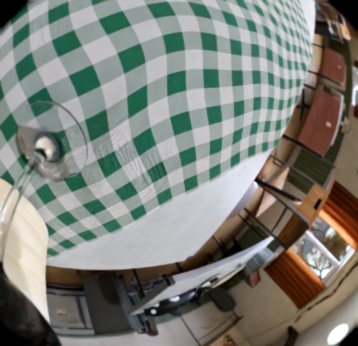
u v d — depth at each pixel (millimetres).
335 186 1430
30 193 104
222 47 118
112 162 141
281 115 236
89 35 63
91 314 828
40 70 57
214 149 199
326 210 1486
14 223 68
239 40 117
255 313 1818
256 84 168
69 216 146
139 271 1871
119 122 124
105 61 86
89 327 963
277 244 2114
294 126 1801
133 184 168
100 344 839
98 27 61
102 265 229
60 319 783
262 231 2430
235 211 1064
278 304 1574
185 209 243
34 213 105
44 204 120
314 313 861
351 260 792
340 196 1312
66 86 81
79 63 75
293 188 2074
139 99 121
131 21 70
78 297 1304
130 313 706
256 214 1350
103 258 218
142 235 230
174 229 262
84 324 963
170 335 1503
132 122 130
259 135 233
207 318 2091
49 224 134
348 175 1251
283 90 201
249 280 1810
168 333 1536
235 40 116
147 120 136
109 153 135
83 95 94
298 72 191
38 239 98
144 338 1290
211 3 74
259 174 1357
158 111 136
